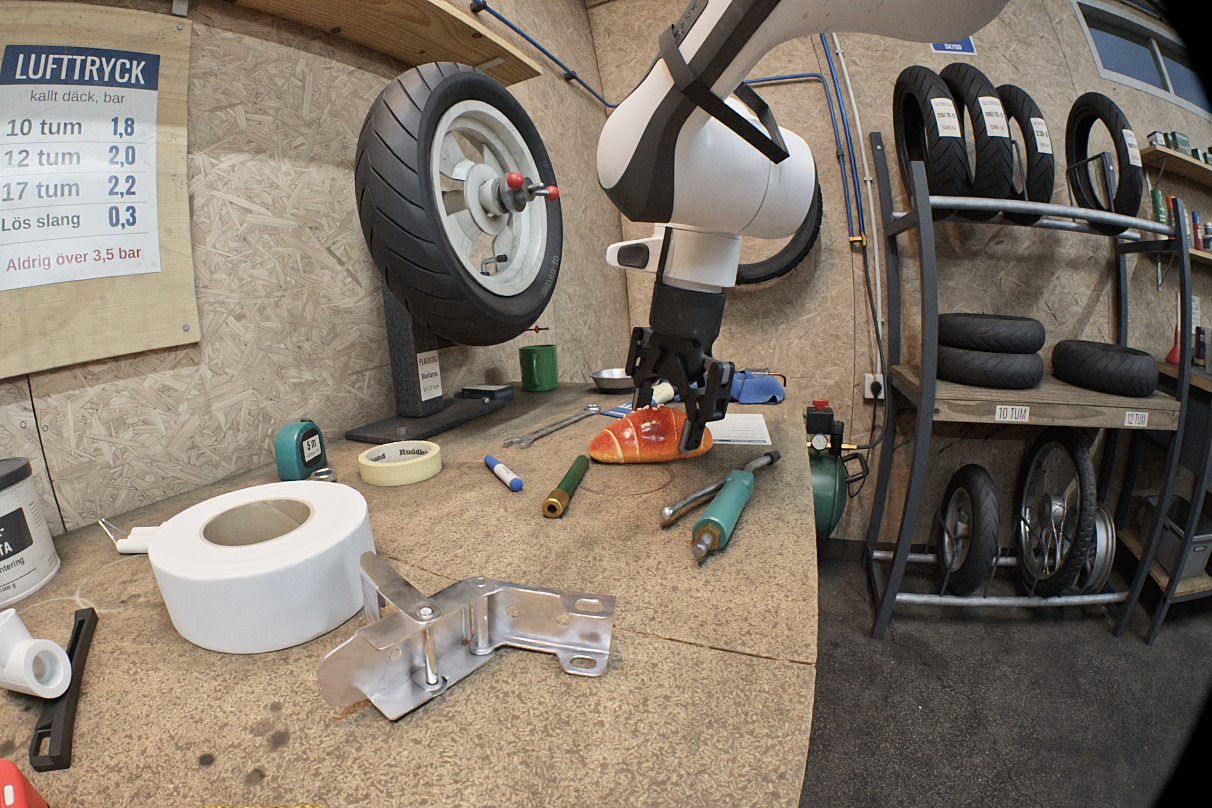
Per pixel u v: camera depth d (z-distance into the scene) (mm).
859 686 865
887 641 973
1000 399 717
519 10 1143
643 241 409
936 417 854
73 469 414
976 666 694
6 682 148
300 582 239
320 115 657
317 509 309
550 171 706
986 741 466
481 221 608
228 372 576
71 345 399
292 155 627
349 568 267
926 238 788
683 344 436
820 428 1245
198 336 525
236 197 564
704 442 466
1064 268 691
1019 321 675
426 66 497
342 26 629
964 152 647
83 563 331
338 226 708
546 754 157
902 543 945
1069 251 659
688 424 438
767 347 1533
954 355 859
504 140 651
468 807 135
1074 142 460
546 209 721
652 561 293
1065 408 565
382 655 194
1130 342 488
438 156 509
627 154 280
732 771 127
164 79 438
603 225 1617
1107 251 516
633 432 474
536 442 603
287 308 645
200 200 523
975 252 950
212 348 556
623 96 1628
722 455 467
